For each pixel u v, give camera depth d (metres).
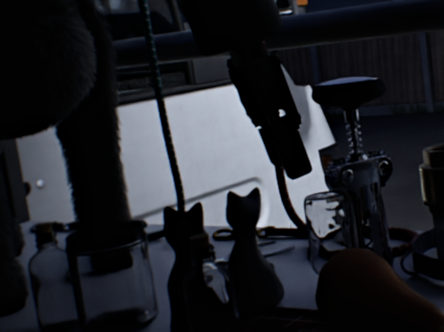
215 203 2.653
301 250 1.010
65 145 1.019
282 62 16.416
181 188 1.126
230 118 2.712
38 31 0.900
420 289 0.808
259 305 0.796
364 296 0.680
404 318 0.662
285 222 2.918
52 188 2.160
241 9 0.709
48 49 0.905
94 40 0.977
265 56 0.715
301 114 3.015
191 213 0.756
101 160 1.021
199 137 2.596
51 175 2.159
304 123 3.027
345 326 0.697
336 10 1.079
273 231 1.090
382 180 0.838
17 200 1.422
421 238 0.912
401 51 14.966
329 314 0.697
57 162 2.175
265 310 0.804
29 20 0.897
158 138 2.459
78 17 0.952
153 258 1.065
